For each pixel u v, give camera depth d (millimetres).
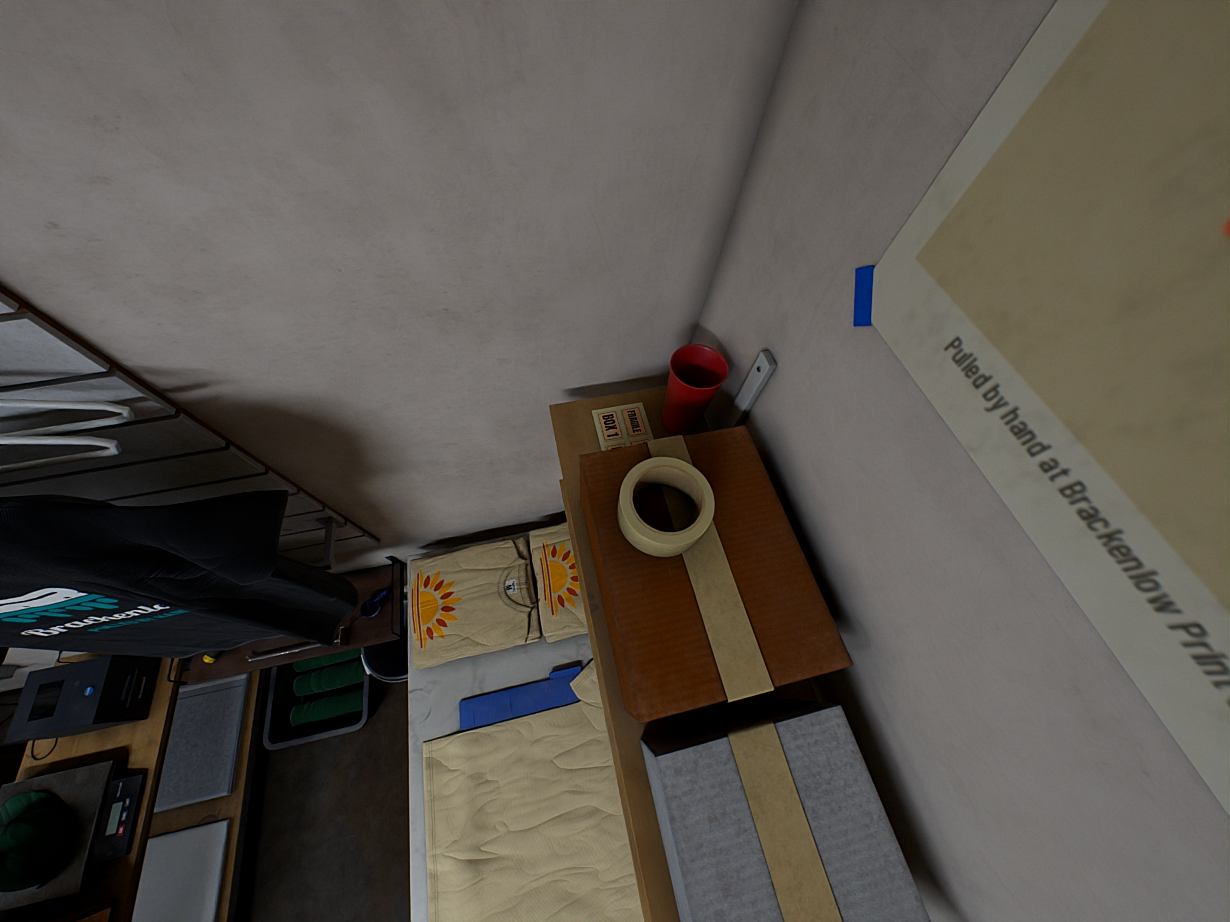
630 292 637
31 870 1072
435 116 396
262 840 1655
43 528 423
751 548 476
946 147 277
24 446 613
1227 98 165
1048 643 270
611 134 442
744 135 472
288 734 1773
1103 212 208
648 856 458
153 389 597
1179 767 216
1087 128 208
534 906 938
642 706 399
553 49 372
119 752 1298
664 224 548
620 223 534
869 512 408
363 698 1756
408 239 493
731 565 466
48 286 448
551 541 1268
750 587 455
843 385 412
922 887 423
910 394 339
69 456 489
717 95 431
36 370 511
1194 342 186
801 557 472
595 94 408
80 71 319
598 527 483
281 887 1591
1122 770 241
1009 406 267
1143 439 208
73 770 1229
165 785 1591
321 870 1618
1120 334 210
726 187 522
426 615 1175
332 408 717
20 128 338
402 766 1785
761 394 565
